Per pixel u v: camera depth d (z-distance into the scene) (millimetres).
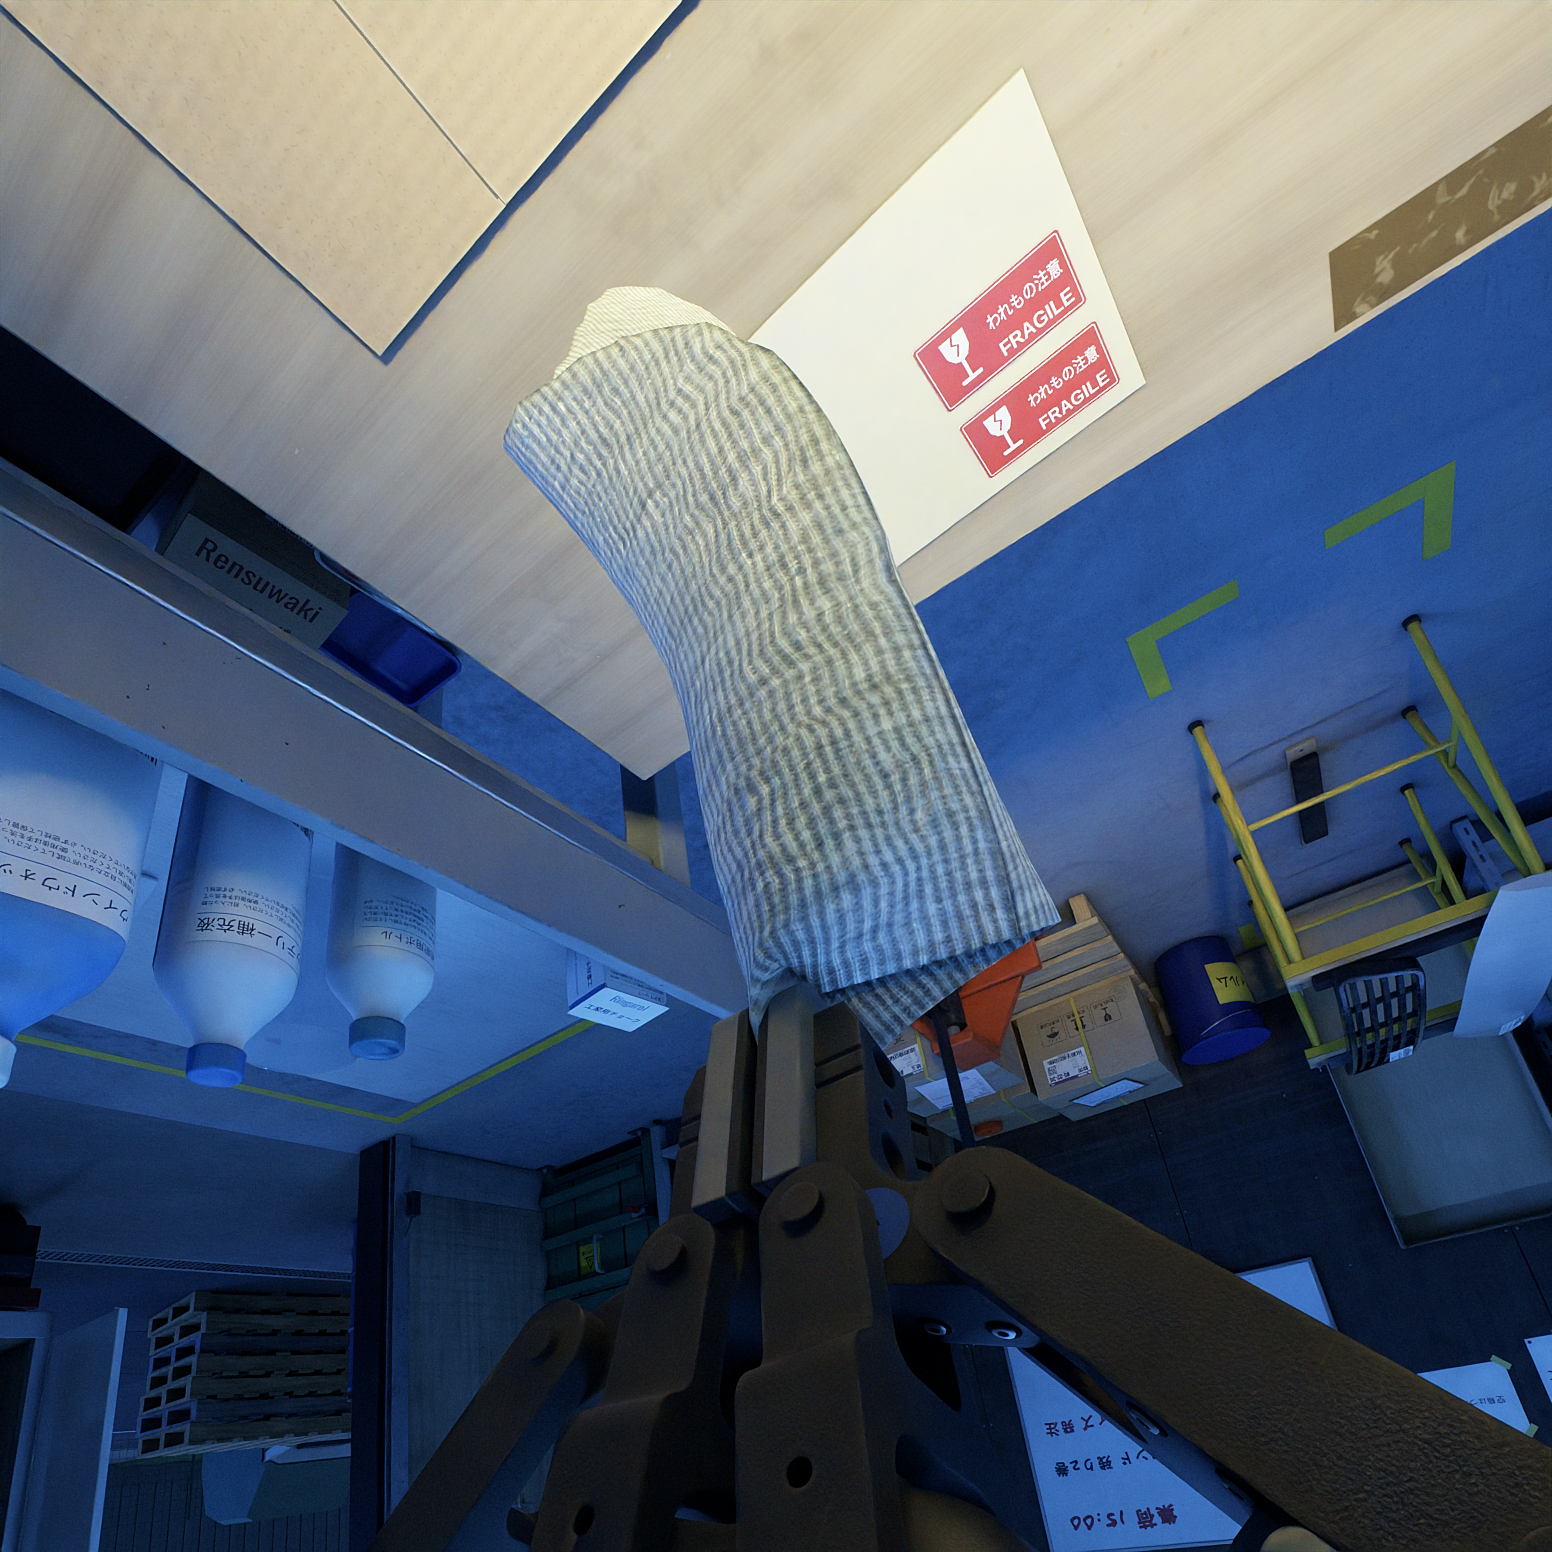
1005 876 125
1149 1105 3223
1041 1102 3169
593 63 345
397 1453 3092
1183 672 1820
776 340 458
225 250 386
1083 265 443
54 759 459
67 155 346
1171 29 361
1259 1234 2900
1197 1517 2775
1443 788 2354
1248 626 1723
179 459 971
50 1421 3076
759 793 126
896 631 123
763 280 432
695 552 140
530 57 341
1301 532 1529
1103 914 2750
